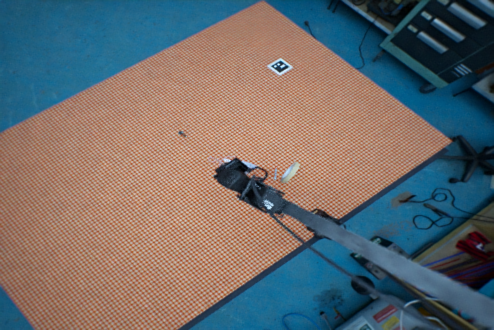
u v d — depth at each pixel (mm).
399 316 1009
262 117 732
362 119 733
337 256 1388
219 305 612
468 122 1592
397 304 187
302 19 1776
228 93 750
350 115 735
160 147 707
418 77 1669
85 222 655
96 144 708
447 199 1470
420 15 1228
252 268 631
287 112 736
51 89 1626
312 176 690
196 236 648
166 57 779
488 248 1283
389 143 715
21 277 621
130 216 660
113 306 607
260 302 1329
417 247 1403
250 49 788
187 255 637
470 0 1019
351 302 1332
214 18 1772
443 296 183
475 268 1227
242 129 722
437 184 1492
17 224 652
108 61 1680
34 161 694
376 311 1084
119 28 1746
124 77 760
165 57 779
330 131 723
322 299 1334
